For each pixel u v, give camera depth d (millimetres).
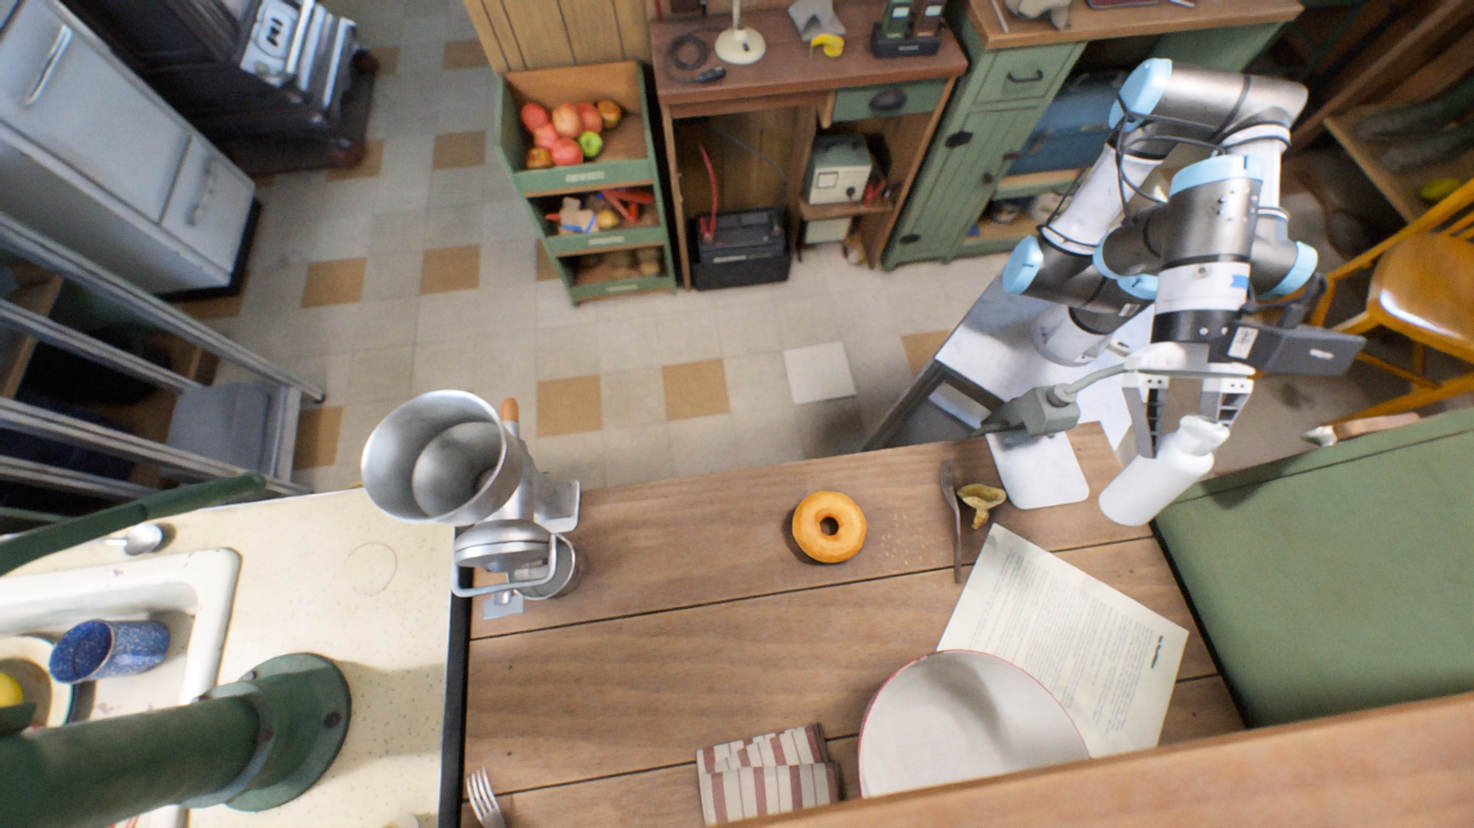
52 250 1047
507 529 493
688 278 1845
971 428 1573
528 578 680
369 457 418
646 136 1274
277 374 1563
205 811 571
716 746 610
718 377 1784
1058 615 665
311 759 577
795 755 604
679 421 1721
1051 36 1165
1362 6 1966
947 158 1476
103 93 1480
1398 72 2029
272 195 2106
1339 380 1778
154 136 1611
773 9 1287
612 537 706
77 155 1396
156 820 557
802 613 668
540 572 686
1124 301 748
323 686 606
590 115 1384
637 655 649
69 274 1087
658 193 1449
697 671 642
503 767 604
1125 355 854
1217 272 440
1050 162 1607
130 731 428
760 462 1665
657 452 1679
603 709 627
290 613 650
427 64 2418
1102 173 654
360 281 1941
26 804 352
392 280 1942
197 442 1427
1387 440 466
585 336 1848
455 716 630
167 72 1795
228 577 658
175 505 507
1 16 1289
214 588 649
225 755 493
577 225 1617
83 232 1543
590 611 669
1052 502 720
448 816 587
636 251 1889
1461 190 1346
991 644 652
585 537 706
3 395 1236
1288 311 382
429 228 2039
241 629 643
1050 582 681
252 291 1924
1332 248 1998
